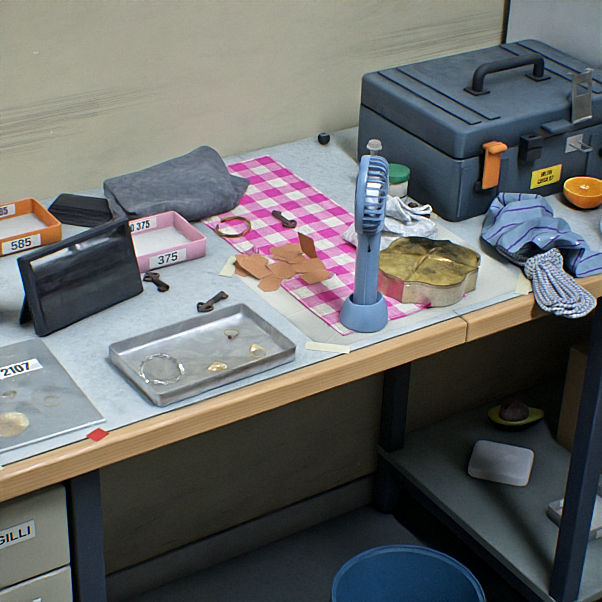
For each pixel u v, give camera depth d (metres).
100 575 1.805
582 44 2.397
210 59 2.259
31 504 1.686
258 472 2.764
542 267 2.002
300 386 1.781
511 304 1.954
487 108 2.162
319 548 2.854
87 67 2.139
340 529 2.908
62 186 2.211
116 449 1.654
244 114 2.347
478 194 2.161
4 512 1.668
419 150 2.180
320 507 2.899
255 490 2.783
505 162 2.157
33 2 2.041
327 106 2.439
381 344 1.851
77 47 2.114
